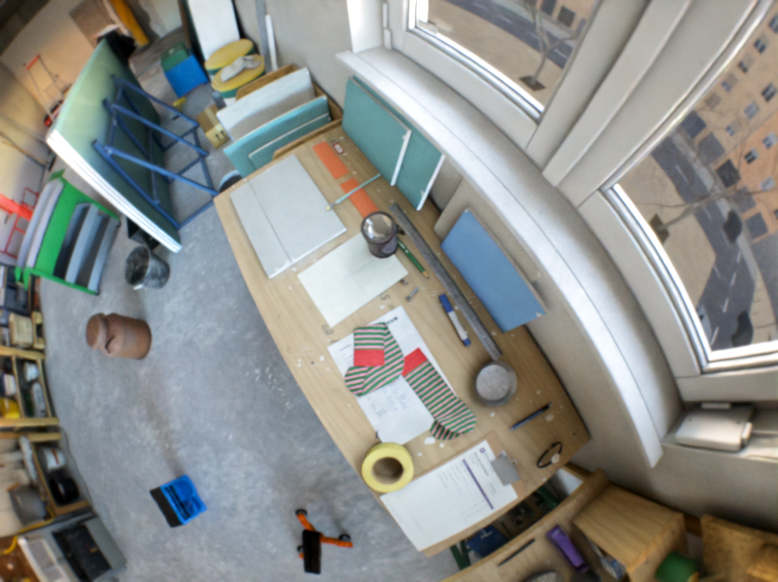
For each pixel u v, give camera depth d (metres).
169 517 0.920
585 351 0.488
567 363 0.574
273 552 1.097
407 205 0.769
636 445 0.405
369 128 0.723
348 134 0.837
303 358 0.662
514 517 0.883
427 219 0.756
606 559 0.355
